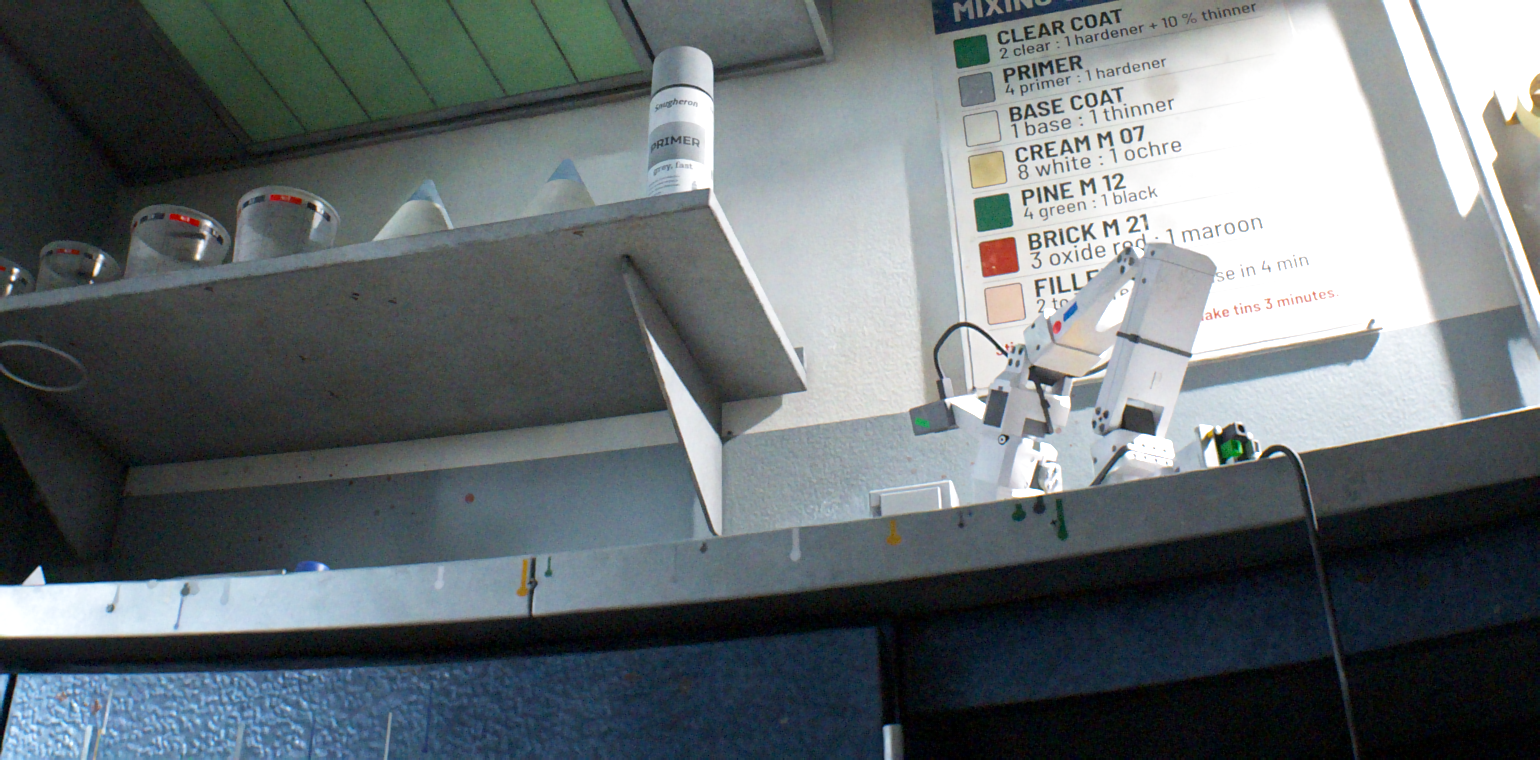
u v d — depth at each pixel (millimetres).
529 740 791
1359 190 1574
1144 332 1020
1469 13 1681
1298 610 757
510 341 1516
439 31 1869
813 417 1582
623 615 817
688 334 1505
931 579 779
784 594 793
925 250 1683
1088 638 781
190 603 879
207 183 2069
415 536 1609
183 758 831
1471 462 728
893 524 800
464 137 1992
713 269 1415
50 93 1954
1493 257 1474
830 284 1687
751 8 1844
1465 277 1470
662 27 1868
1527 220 1489
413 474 1664
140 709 860
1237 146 1647
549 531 1572
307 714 833
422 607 840
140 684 872
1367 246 1528
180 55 1895
